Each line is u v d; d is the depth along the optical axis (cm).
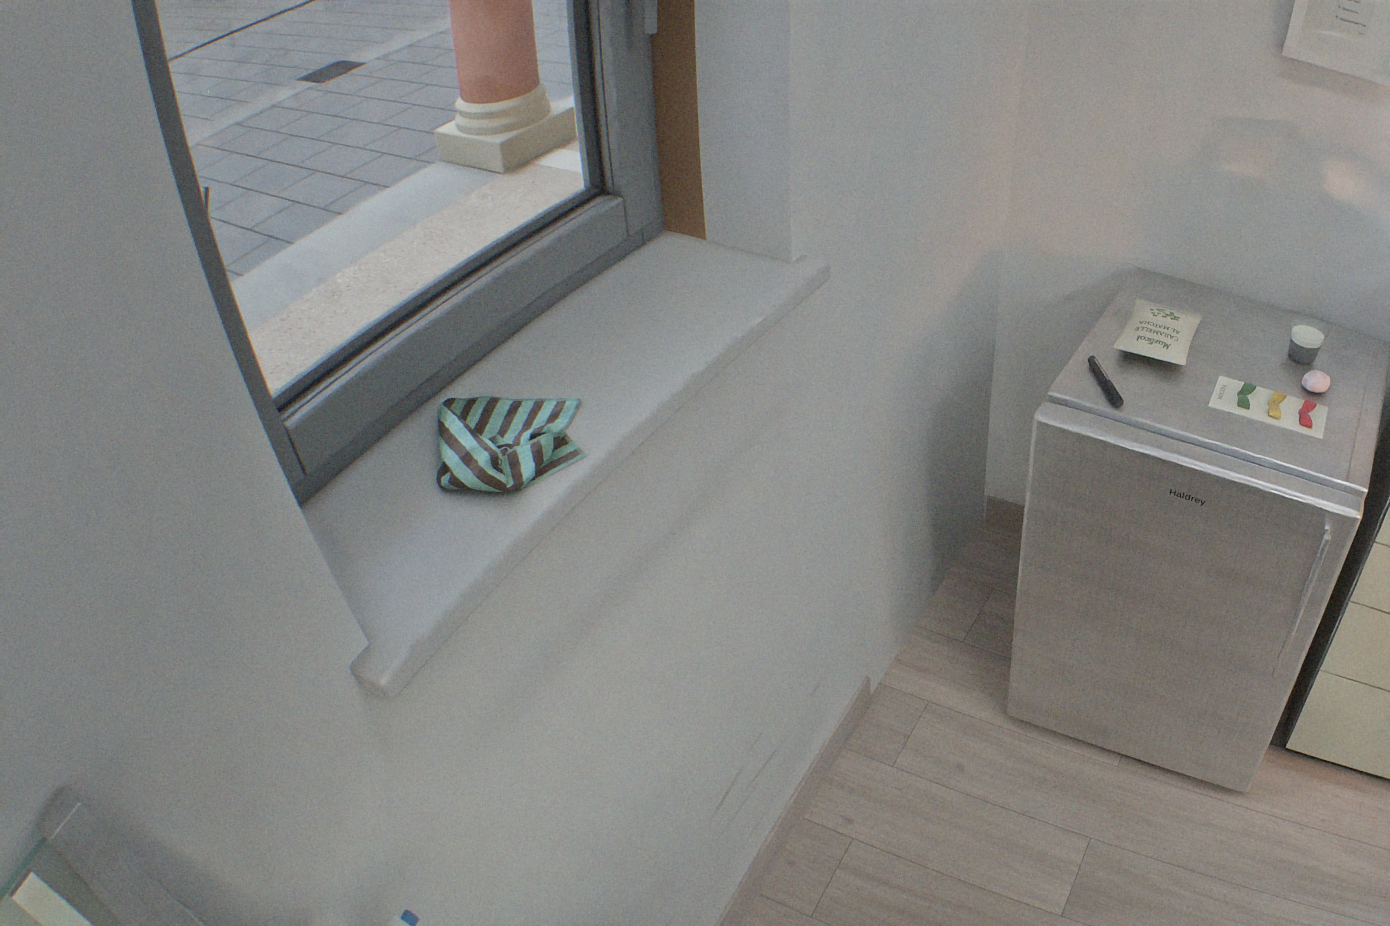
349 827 66.8
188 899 48.1
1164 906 186.7
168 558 44.5
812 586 162.6
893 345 165.9
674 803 131.2
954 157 163.4
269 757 56.5
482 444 82.7
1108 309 183.1
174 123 47.0
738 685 143.9
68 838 33.7
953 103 154.6
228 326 58.9
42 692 34.7
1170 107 177.9
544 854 99.9
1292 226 187.8
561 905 105.2
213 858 50.8
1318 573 162.0
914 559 212.6
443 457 81.2
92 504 37.4
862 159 131.8
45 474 33.4
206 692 49.4
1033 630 188.0
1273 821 206.6
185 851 47.8
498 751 88.2
